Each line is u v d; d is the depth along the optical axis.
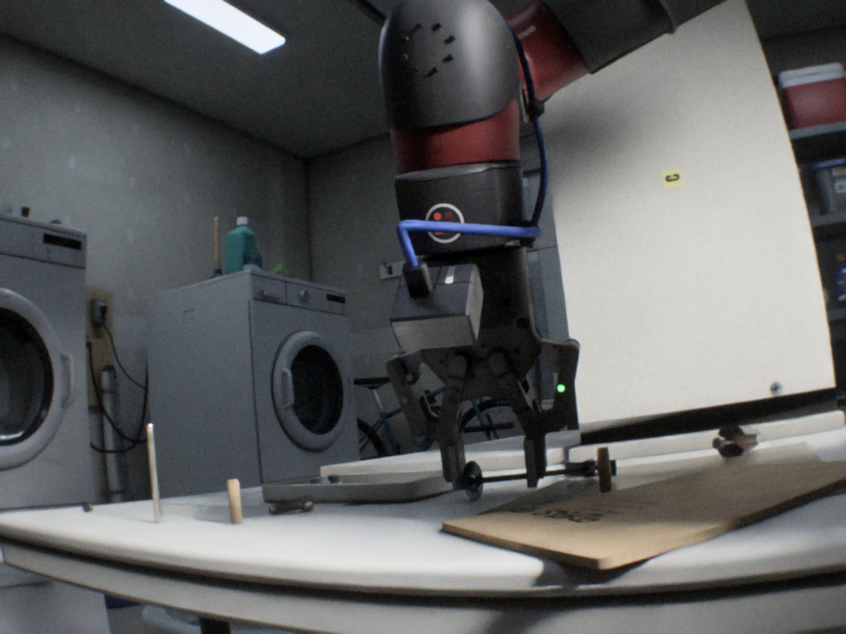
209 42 3.112
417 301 0.360
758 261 0.676
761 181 0.680
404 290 0.370
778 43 3.297
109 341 3.053
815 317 0.640
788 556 0.201
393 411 3.841
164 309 2.920
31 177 2.752
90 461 1.864
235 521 0.429
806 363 0.640
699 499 0.305
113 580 0.368
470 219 0.399
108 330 2.973
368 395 4.349
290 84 3.673
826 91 2.707
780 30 3.226
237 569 0.314
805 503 0.260
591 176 0.778
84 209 3.029
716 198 0.705
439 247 0.405
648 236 0.739
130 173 3.327
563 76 0.543
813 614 0.196
